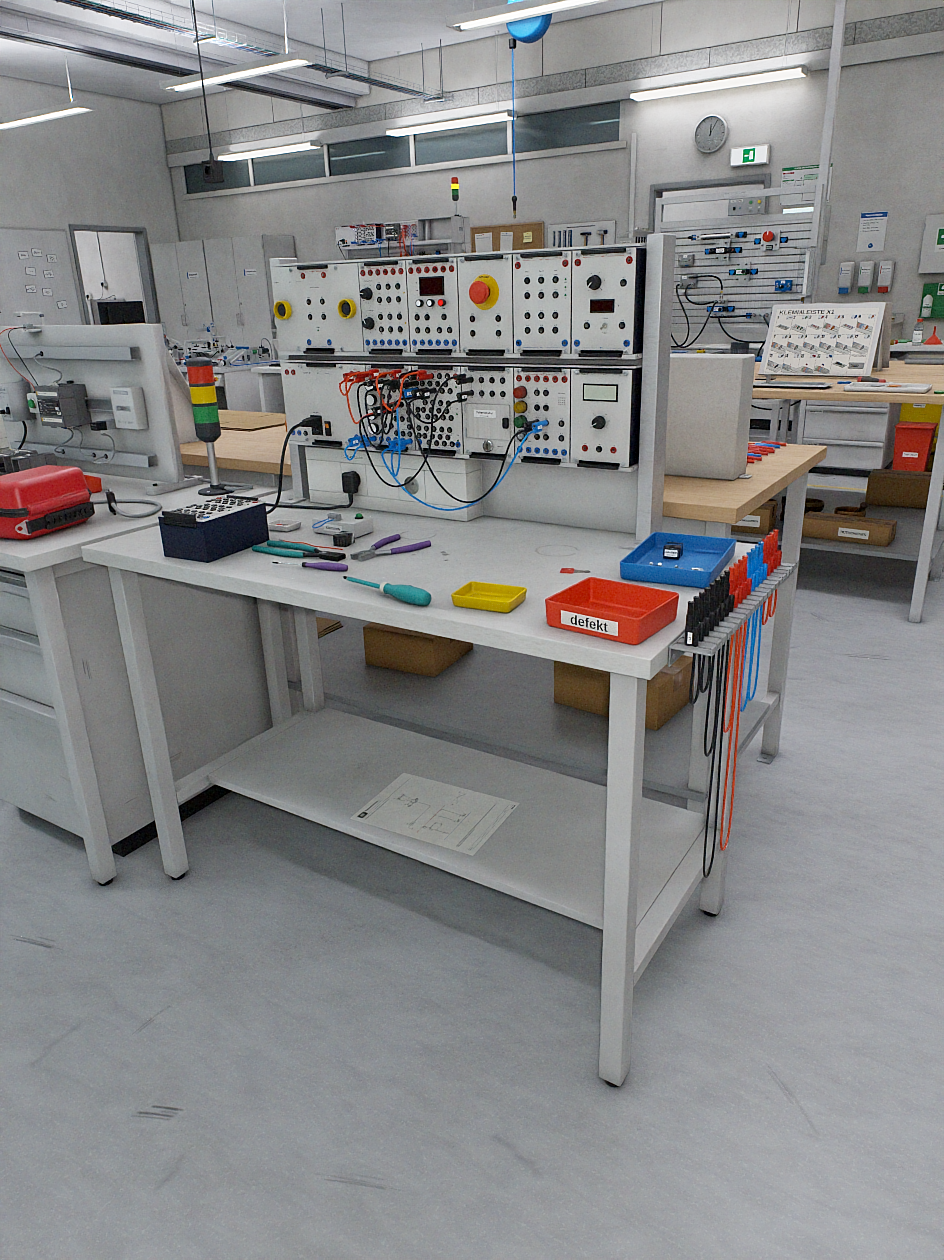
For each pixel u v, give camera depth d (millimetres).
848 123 7341
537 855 1715
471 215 9426
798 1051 1529
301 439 1989
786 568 1490
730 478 1859
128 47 7400
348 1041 1580
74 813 2078
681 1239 1234
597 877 1646
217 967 1765
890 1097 1438
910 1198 1279
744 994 1656
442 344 1712
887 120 7190
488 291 1614
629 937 1359
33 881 2046
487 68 8815
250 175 10835
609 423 1578
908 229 7351
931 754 2467
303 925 1875
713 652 1155
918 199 7248
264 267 10476
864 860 2026
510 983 1700
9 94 9678
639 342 1537
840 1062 1505
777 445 2197
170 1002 1680
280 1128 1418
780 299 6334
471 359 1785
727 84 7574
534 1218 1268
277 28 8221
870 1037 1553
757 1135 1381
